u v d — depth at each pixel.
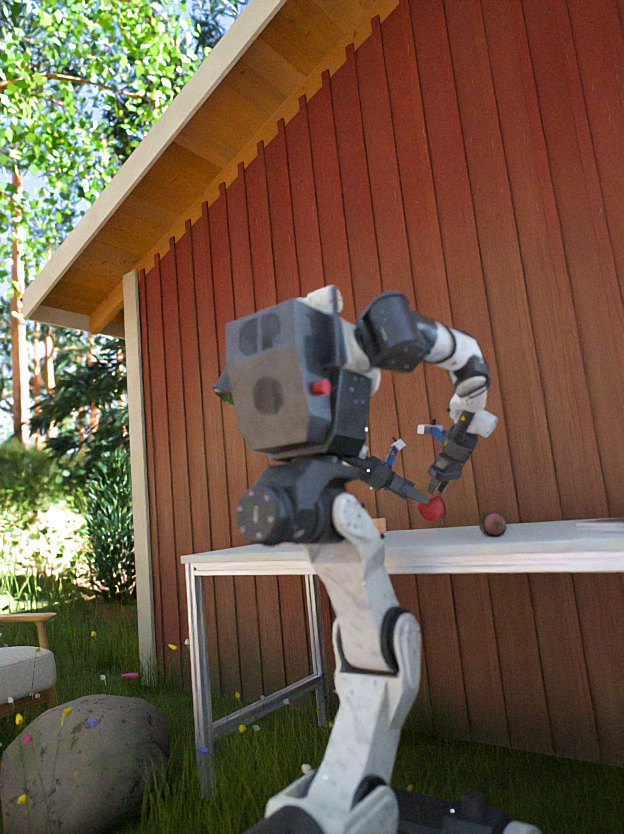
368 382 1.300
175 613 3.144
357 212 2.595
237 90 2.769
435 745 2.103
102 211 3.055
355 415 1.261
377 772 1.202
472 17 2.300
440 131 2.366
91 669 3.718
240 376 1.240
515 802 1.657
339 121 2.693
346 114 2.670
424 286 2.363
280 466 1.224
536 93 2.122
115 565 5.363
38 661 2.369
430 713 2.211
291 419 1.172
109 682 3.368
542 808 1.628
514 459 2.093
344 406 1.226
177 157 2.993
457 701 2.149
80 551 5.473
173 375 3.310
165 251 3.431
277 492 1.111
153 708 2.096
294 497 1.126
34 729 1.915
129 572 5.290
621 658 1.833
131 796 1.701
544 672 1.982
